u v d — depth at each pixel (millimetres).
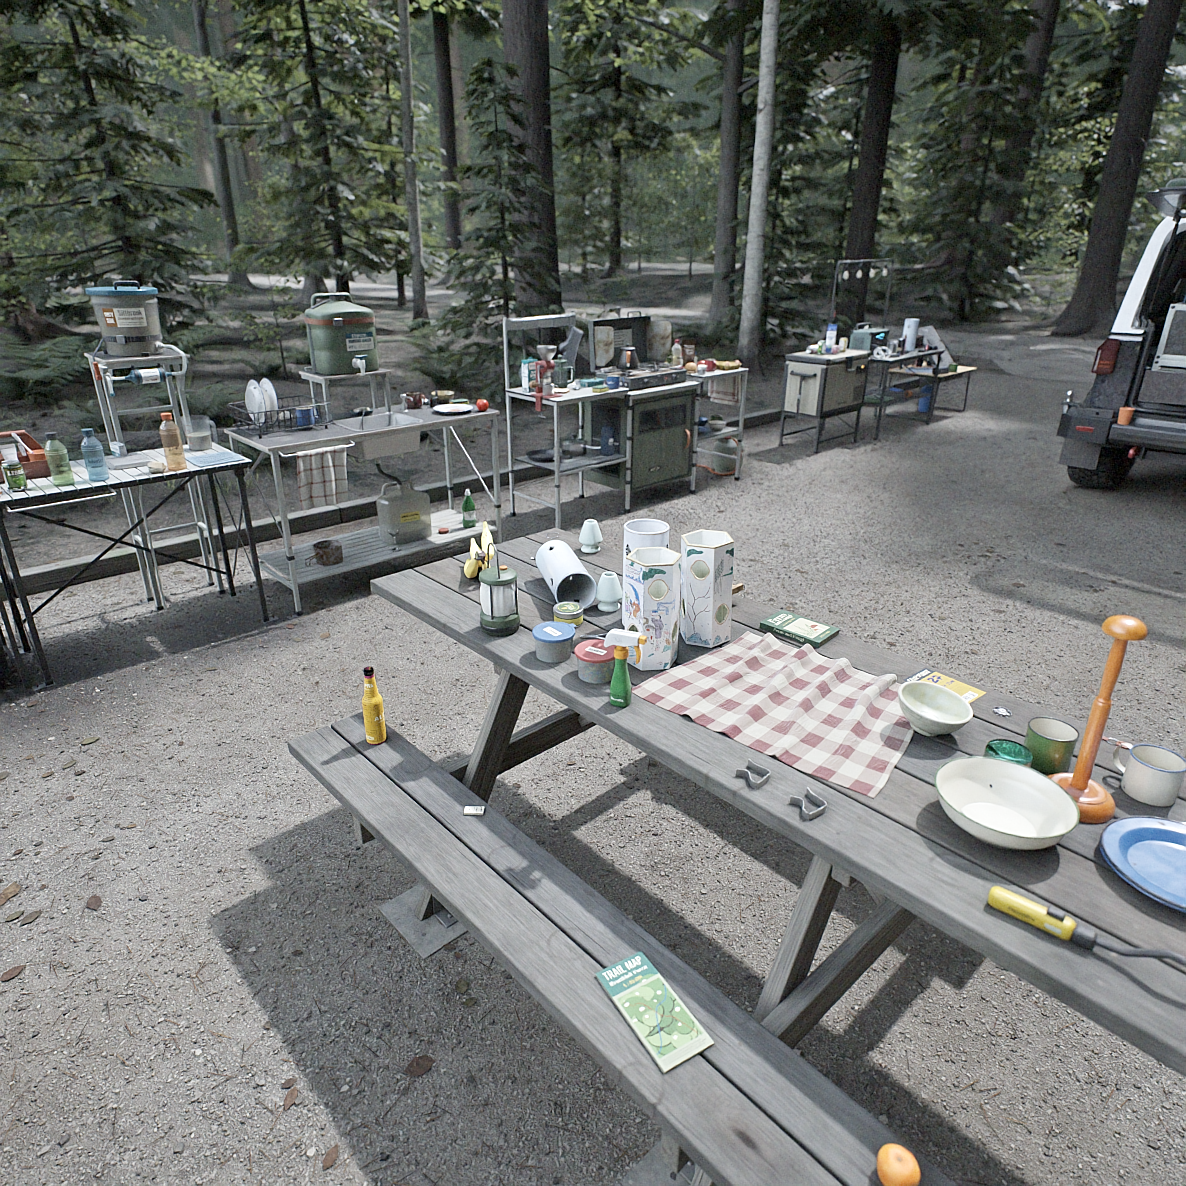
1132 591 4351
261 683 3445
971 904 1315
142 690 3398
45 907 2317
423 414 4409
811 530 5250
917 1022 1978
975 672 3543
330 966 2120
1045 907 1274
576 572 2279
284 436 3908
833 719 1808
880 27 9550
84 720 3192
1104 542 5038
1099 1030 1969
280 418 4083
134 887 2381
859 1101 1800
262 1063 1881
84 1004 2030
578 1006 1498
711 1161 1257
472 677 3492
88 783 2829
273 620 4011
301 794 2764
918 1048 1916
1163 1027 1123
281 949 2170
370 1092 1816
